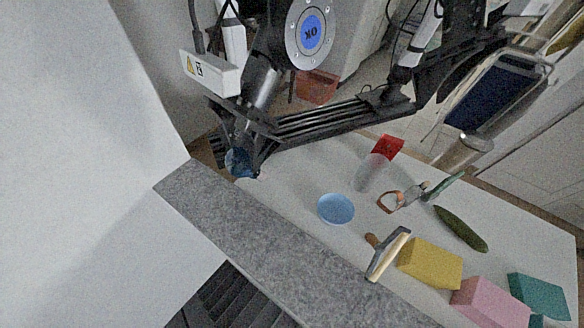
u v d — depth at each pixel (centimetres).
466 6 24.3
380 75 242.5
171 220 63.7
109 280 56.1
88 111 30.1
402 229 31.7
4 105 22.4
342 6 162.4
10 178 26.8
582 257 112.4
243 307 280.6
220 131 62.2
